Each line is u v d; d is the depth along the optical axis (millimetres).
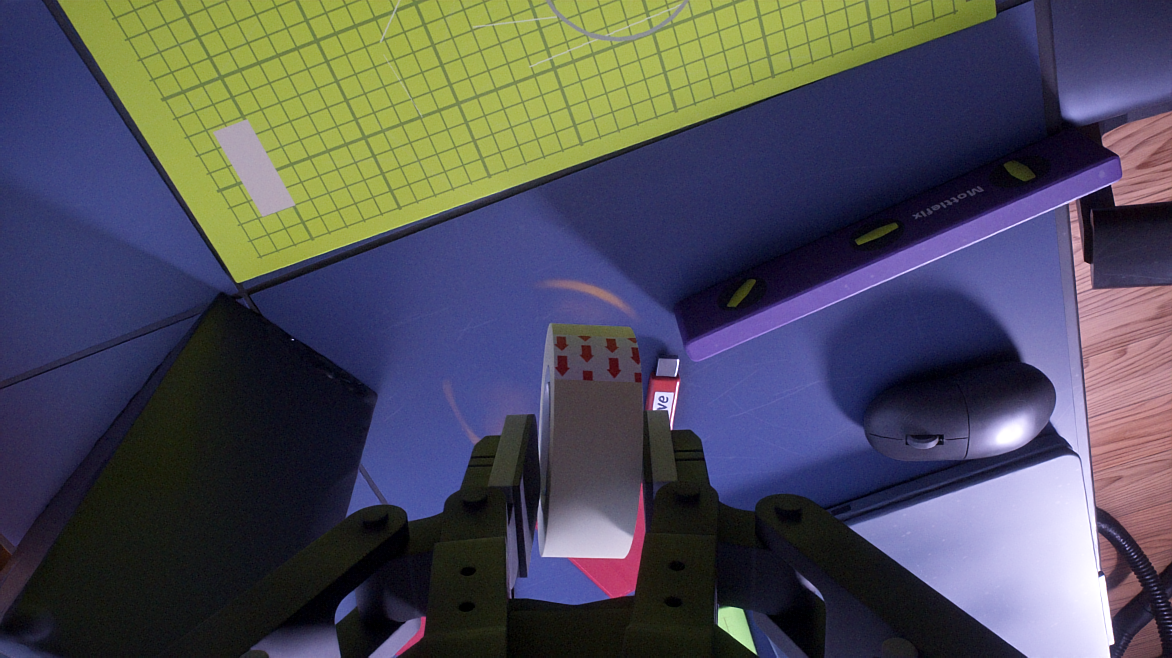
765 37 426
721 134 452
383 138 440
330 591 149
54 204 450
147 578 331
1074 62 659
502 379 522
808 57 432
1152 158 1273
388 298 489
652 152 455
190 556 351
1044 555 595
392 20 411
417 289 488
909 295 509
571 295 495
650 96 437
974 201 447
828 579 144
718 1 416
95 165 441
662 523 161
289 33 411
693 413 543
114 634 307
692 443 200
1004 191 442
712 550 144
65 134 432
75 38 411
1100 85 671
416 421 534
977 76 445
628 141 448
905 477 581
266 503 398
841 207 478
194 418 402
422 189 455
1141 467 1583
